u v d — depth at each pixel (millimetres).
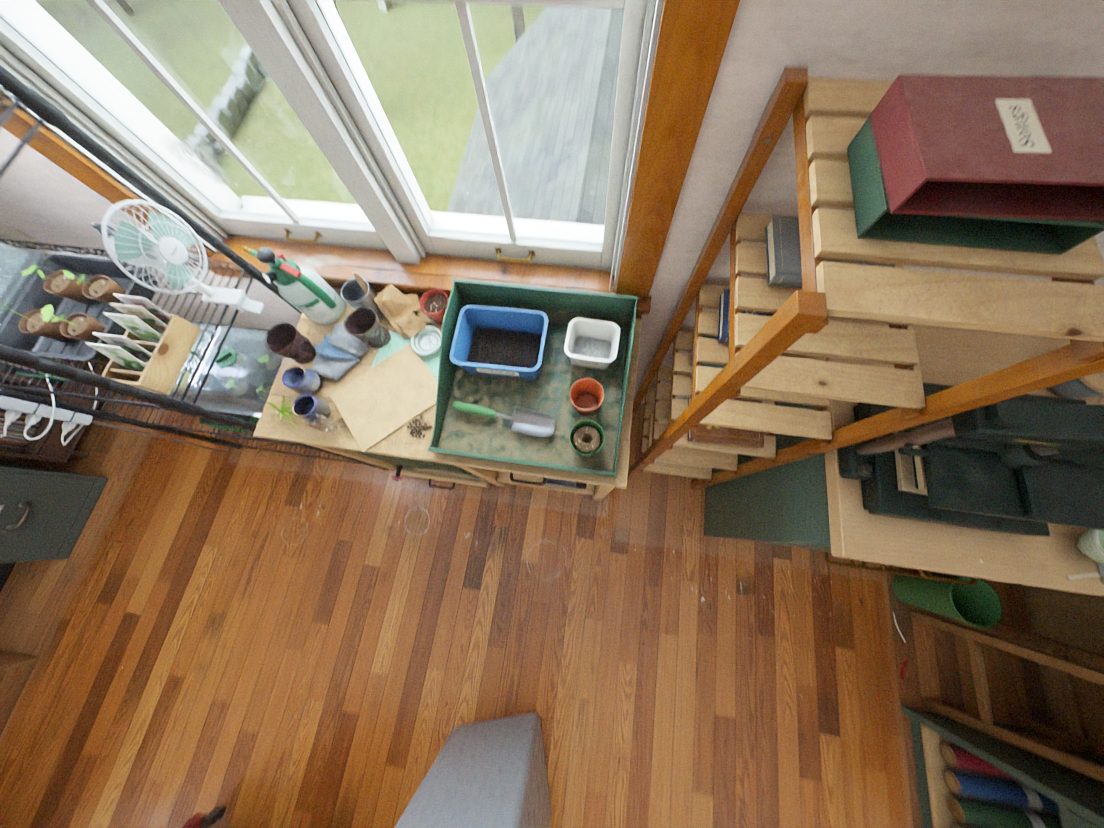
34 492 1568
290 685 1510
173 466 1815
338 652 1539
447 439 963
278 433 991
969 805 1207
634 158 633
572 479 923
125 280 957
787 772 1361
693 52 471
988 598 1295
